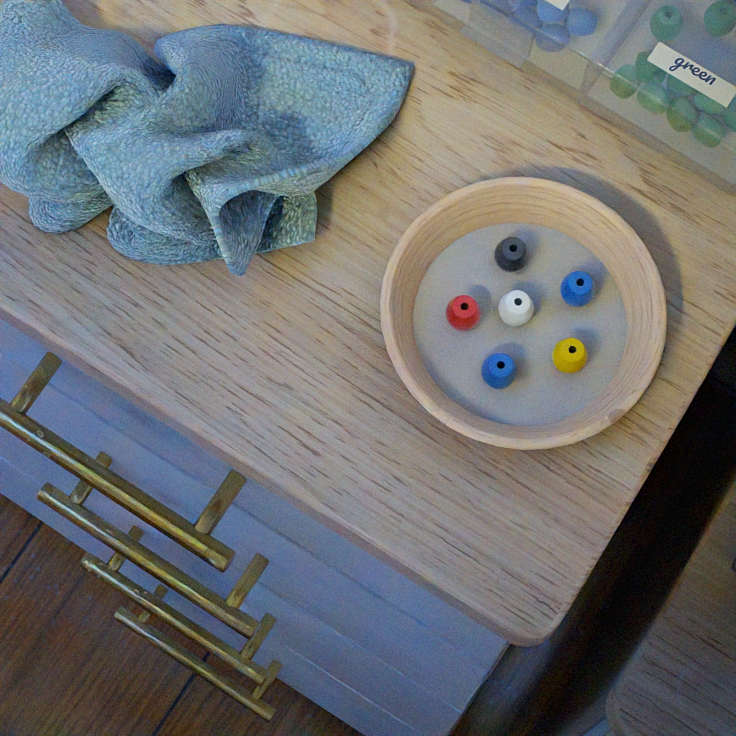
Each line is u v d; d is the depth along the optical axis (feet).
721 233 2.397
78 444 3.327
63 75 2.319
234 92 2.471
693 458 5.149
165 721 4.981
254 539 3.045
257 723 4.960
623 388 2.273
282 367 2.372
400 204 2.447
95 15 2.593
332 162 2.337
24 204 2.488
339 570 2.847
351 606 3.031
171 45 2.459
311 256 2.428
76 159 2.329
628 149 2.453
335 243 2.432
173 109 2.301
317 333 2.386
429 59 2.527
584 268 2.376
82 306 2.425
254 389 2.363
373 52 2.538
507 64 2.516
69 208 2.400
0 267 2.455
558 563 2.247
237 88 2.482
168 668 5.036
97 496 3.765
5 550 5.198
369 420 2.336
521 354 2.338
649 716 2.514
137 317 2.413
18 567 5.177
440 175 2.459
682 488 5.118
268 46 2.534
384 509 2.290
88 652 5.069
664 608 2.572
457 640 2.721
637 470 2.284
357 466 2.314
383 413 2.338
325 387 2.357
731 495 2.626
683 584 2.581
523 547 2.258
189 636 3.698
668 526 4.470
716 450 4.338
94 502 3.874
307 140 2.469
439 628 2.726
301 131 2.477
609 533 2.258
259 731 4.952
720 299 2.362
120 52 2.443
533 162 2.456
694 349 2.339
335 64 2.518
